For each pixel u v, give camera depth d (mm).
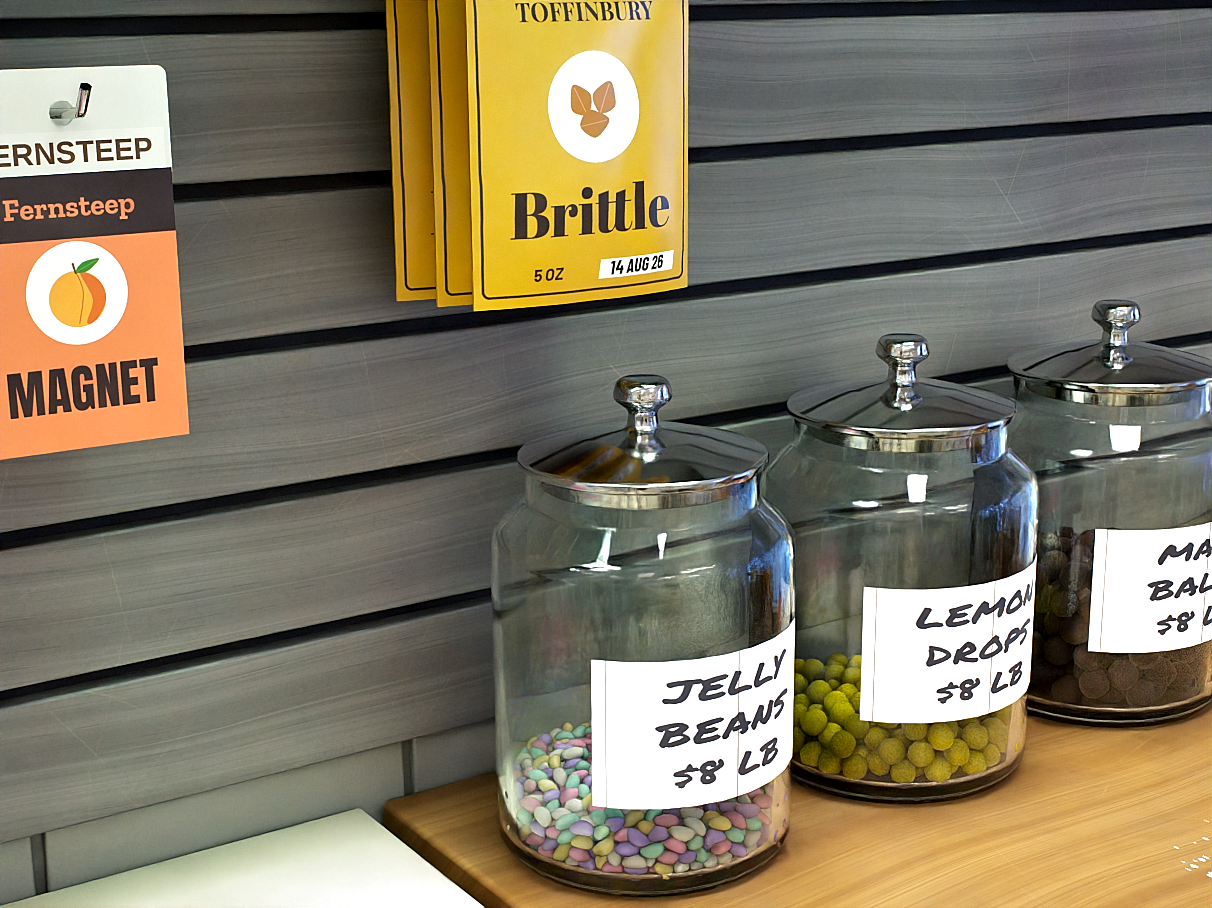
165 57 850
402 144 887
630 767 877
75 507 871
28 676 876
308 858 945
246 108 876
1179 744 1076
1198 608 1086
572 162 841
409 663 992
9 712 874
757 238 1063
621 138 851
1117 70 1197
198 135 866
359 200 919
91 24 839
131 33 850
